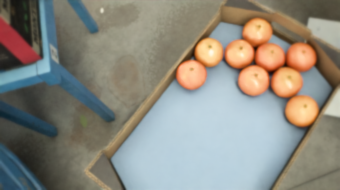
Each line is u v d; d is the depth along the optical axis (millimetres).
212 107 796
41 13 1186
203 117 788
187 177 741
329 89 804
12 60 1091
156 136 775
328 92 802
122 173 747
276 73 776
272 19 829
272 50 788
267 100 799
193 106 798
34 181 1146
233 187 731
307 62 781
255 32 808
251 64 833
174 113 793
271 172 740
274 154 753
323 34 1789
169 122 786
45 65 1110
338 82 781
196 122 784
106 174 690
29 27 1068
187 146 765
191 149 762
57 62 1181
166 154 760
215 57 793
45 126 1706
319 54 794
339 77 770
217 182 735
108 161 706
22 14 1041
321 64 805
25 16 1059
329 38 1780
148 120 789
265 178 736
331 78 796
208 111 793
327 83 810
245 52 788
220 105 797
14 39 1009
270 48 789
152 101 787
